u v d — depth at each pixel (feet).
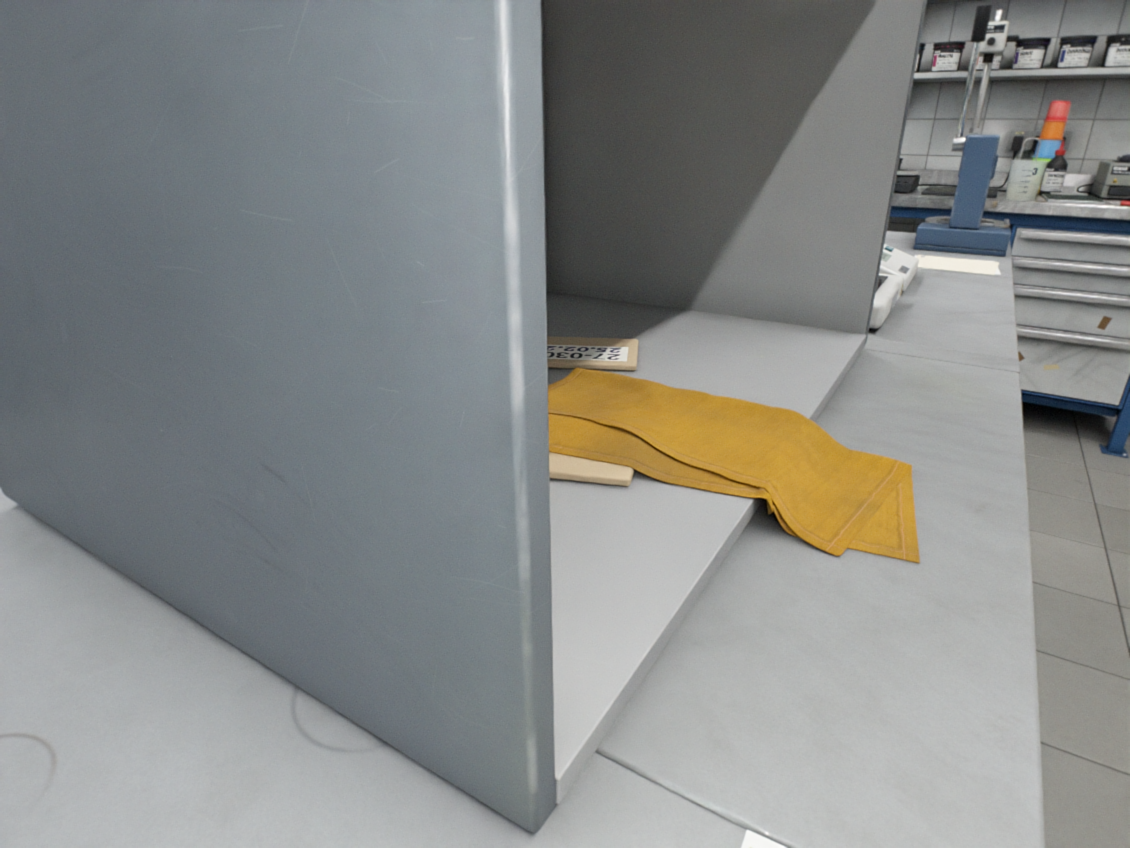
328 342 0.638
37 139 0.813
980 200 4.458
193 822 0.801
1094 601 5.491
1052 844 3.593
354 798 0.833
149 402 0.897
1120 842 3.591
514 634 0.642
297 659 0.930
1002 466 1.656
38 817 0.803
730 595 1.201
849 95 2.237
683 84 2.516
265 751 0.897
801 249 2.499
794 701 0.974
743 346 2.347
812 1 2.196
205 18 0.572
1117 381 7.757
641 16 2.509
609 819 0.806
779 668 1.035
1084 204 7.292
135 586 1.228
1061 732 4.282
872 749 0.895
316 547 0.789
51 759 0.881
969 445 1.769
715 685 1.004
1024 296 7.968
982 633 1.102
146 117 0.670
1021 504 1.485
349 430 0.670
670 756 0.889
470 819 0.807
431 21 0.452
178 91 0.628
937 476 1.610
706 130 2.531
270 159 0.590
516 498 0.574
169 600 1.127
